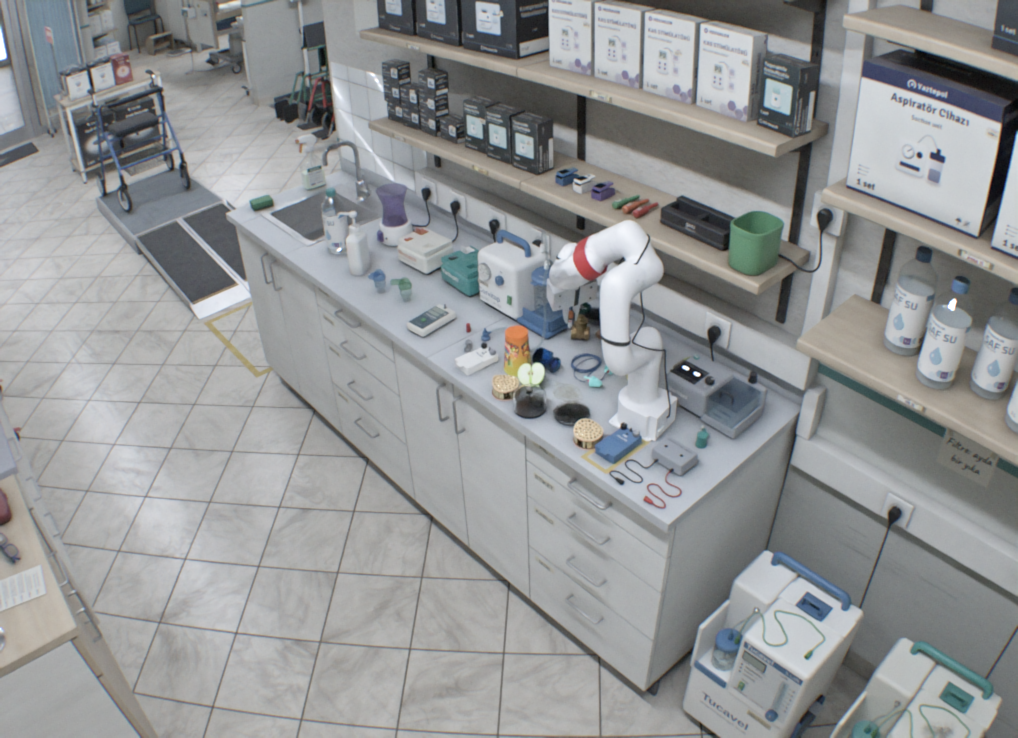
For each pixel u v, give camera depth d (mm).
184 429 3538
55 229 5477
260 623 2655
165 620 2641
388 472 3119
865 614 2283
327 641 2601
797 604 1962
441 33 2384
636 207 2135
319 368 3241
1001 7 1151
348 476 3285
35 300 4590
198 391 3776
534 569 2512
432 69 2594
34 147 7259
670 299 2332
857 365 1650
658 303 2377
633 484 1950
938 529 1901
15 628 1539
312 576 2842
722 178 2088
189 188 5621
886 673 1759
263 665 2506
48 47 7047
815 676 1813
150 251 4830
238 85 8331
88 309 4464
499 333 2505
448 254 2833
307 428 3543
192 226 5080
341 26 3196
